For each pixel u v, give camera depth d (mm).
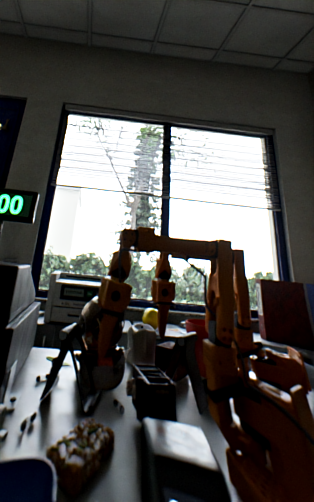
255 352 644
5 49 3051
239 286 691
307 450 429
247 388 483
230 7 2534
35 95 2873
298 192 2712
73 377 678
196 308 2327
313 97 3111
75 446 452
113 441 484
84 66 3051
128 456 477
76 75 3001
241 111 2997
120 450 484
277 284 2145
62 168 2644
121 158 2727
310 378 1407
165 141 2825
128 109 2898
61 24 2910
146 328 844
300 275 2432
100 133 2801
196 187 2672
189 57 3178
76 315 1801
